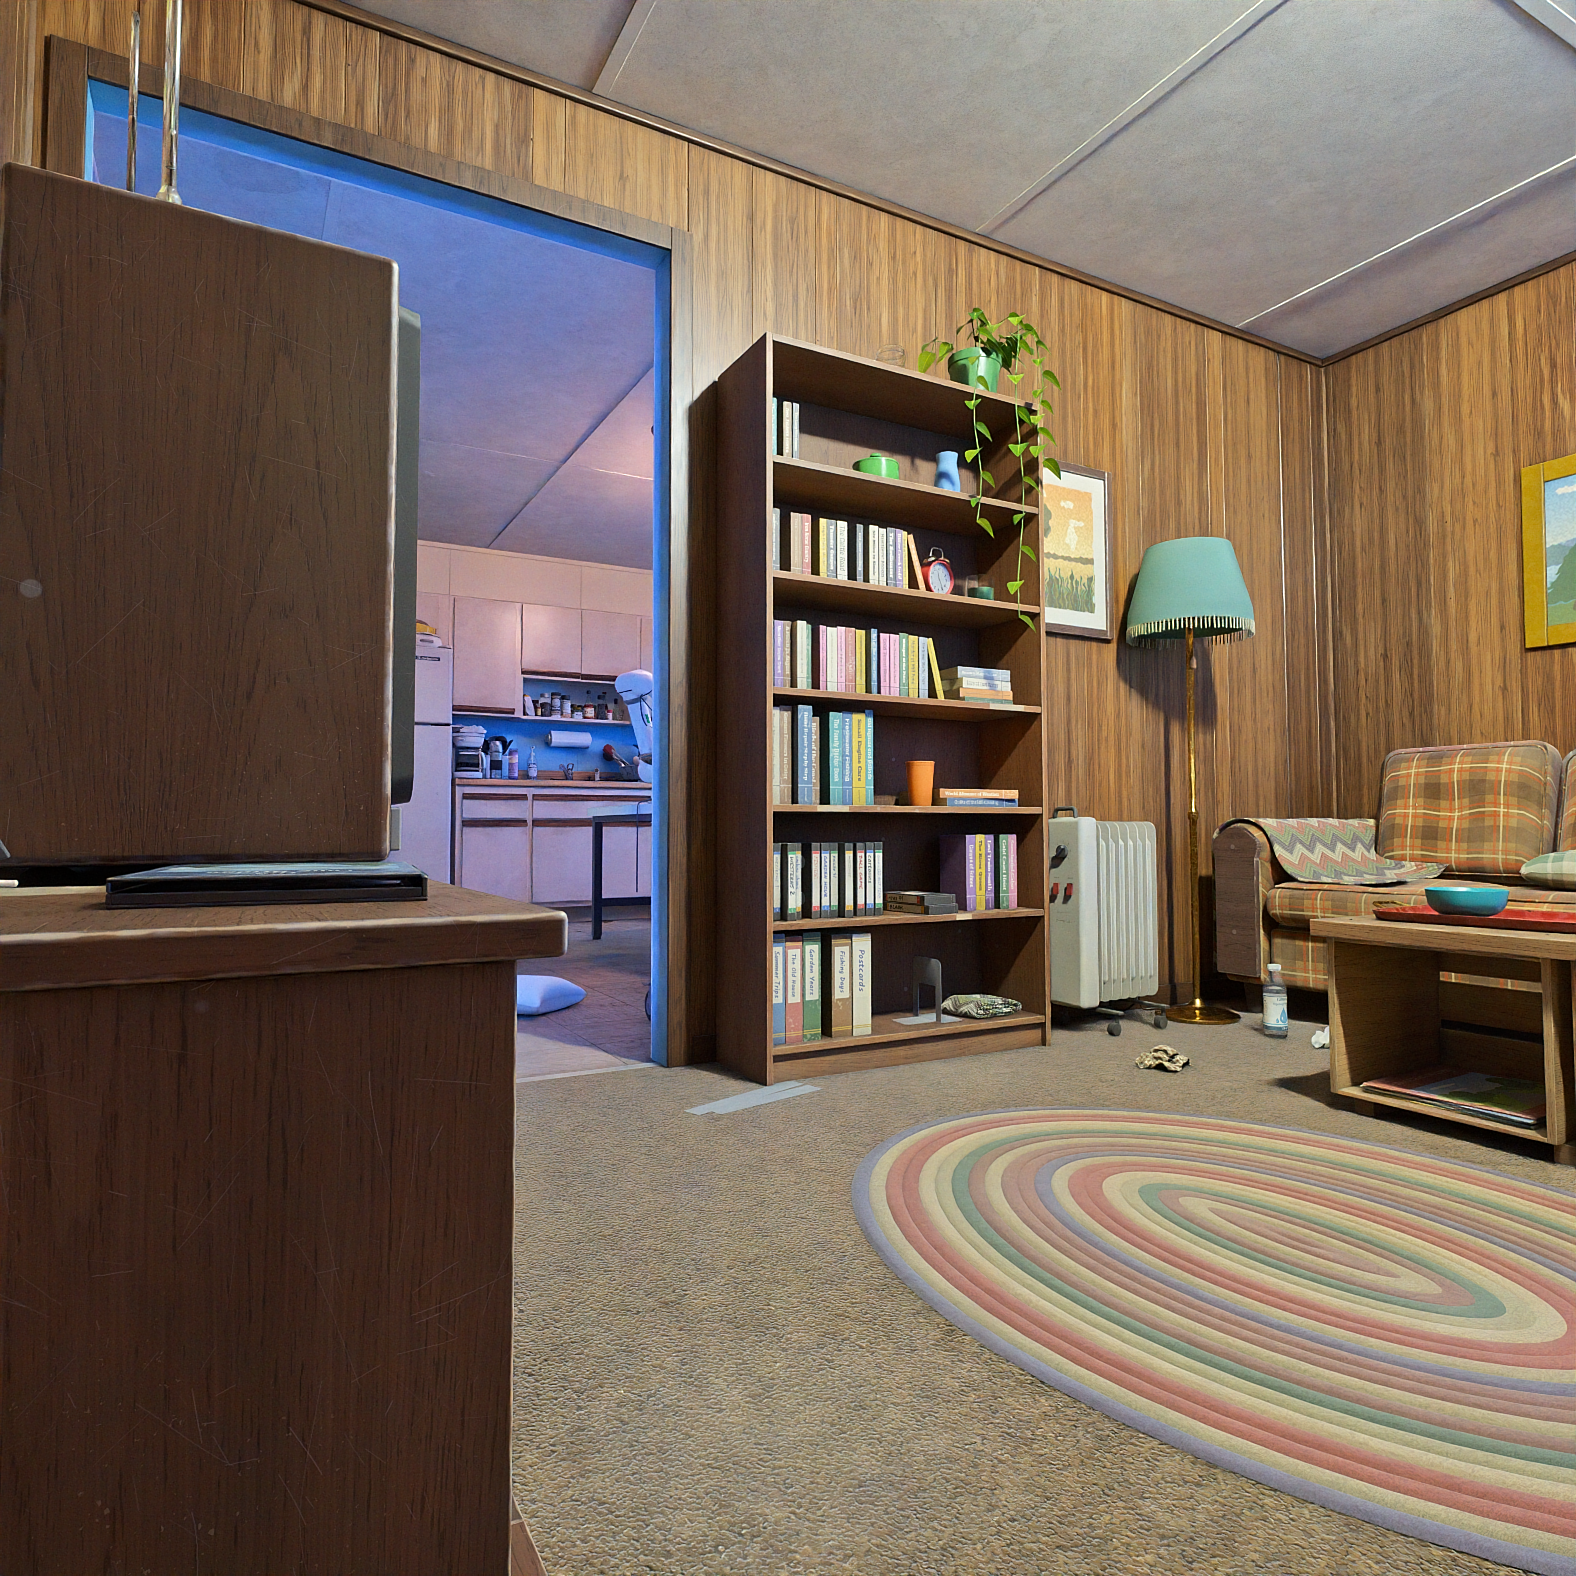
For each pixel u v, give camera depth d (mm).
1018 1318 1213
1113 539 3374
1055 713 3214
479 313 3600
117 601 652
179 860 664
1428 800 3269
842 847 2516
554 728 7095
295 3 2210
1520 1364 1108
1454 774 3209
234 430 689
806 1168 1770
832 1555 826
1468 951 1912
